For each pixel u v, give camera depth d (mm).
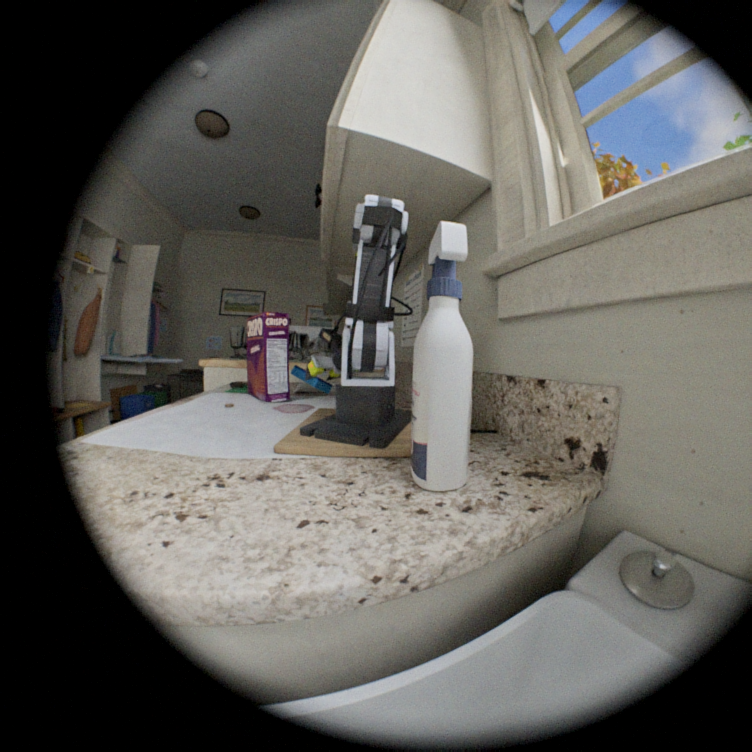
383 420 334
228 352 3070
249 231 3014
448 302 227
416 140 327
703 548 120
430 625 138
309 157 1784
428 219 593
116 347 1301
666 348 185
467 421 212
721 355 138
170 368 2570
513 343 389
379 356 350
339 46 801
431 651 139
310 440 269
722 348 138
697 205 134
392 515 161
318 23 625
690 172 119
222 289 2969
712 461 135
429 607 138
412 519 159
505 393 369
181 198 1834
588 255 249
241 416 348
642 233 188
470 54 386
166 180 1465
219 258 2920
